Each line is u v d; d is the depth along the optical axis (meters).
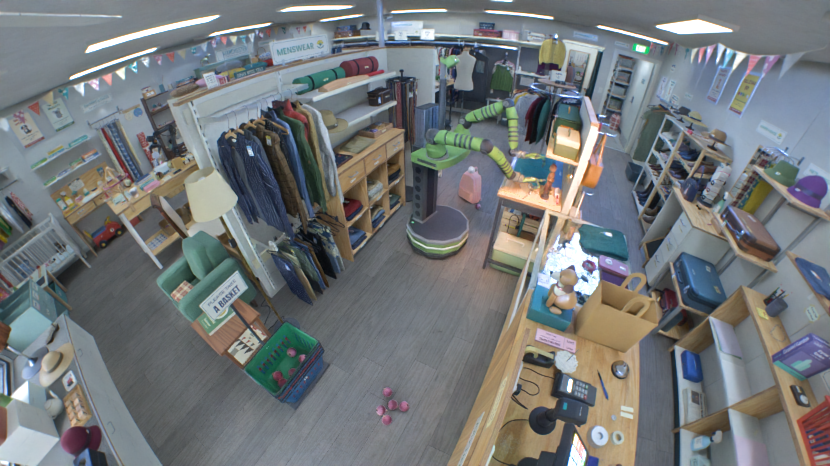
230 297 1.330
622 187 3.788
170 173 2.629
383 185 2.874
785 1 0.413
